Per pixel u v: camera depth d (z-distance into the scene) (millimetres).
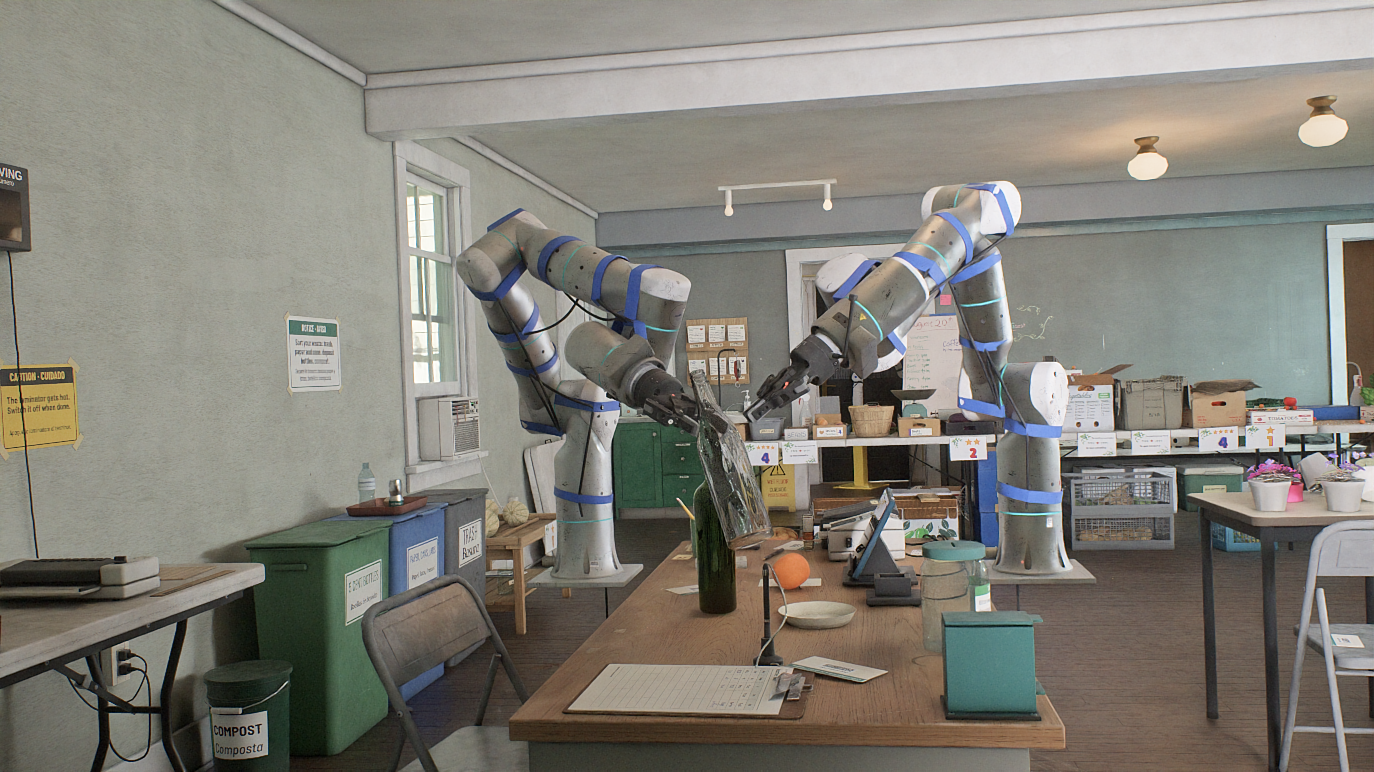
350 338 4681
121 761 3139
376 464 4889
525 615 5230
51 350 2934
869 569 2291
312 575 3567
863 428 7007
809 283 11348
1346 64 4367
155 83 3420
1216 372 8854
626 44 4579
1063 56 4449
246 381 3869
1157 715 3690
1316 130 5989
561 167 7208
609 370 1894
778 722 1402
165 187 3450
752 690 1521
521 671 4546
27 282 2858
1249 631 4750
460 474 5862
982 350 2256
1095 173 8247
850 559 2346
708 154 6963
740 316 9424
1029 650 1382
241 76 3909
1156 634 4758
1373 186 8366
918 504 6922
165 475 3397
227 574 2741
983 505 6849
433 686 4373
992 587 5873
